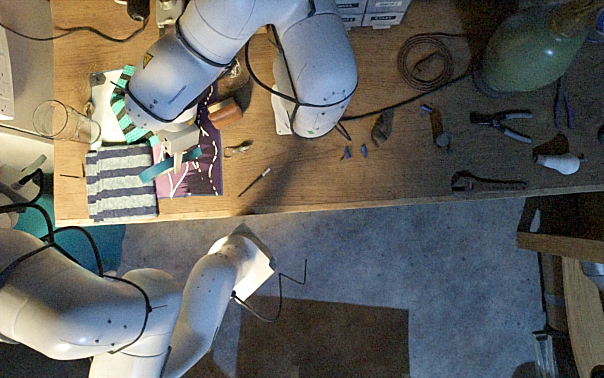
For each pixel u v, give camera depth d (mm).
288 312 1717
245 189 849
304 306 1718
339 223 1743
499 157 857
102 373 360
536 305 1712
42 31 903
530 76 676
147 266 1733
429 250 1733
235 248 721
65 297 293
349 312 1715
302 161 858
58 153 862
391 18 842
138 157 836
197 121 864
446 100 866
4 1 828
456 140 860
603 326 1413
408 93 868
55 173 858
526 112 864
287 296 1721
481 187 842
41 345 285
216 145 860
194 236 1742
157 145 860
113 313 310
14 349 1709
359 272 1728
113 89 870
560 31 596
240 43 403
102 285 319
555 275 1561
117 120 862
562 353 1623
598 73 855
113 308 311
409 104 866
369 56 874
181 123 560
